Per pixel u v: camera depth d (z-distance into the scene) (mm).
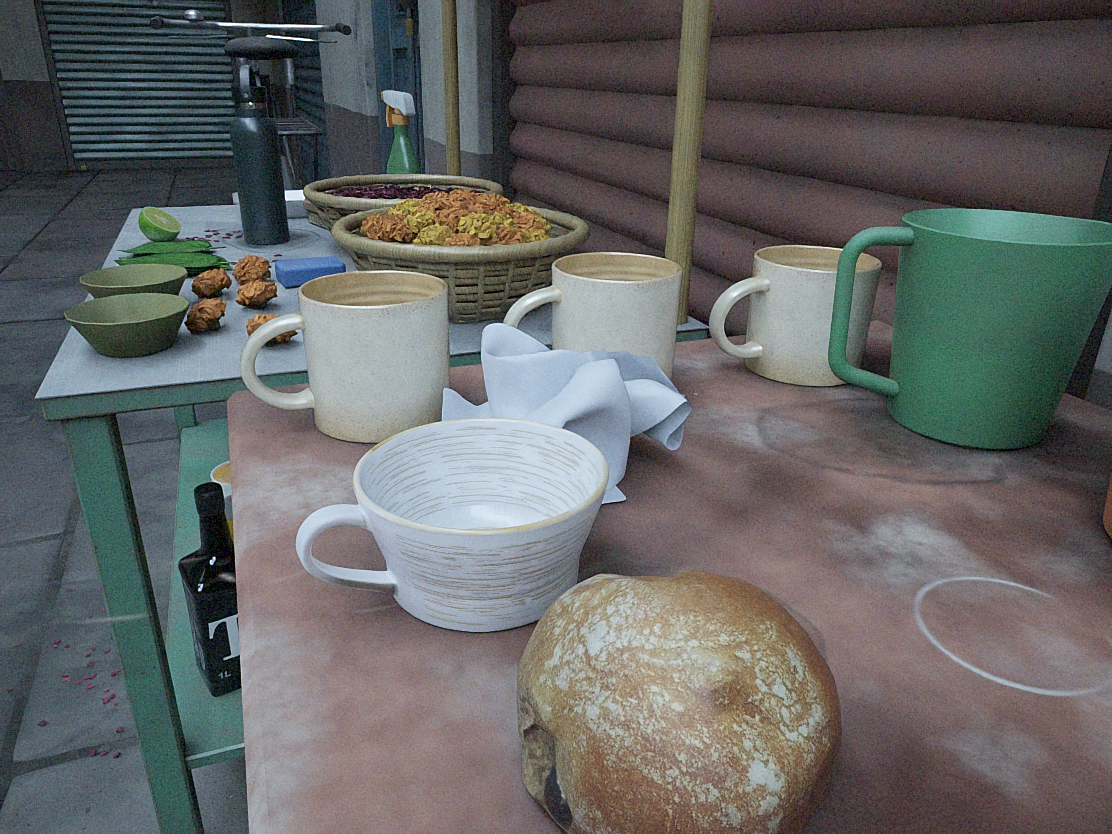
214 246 1304
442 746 266
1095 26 601
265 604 334
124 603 824
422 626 323
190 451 1662
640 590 240
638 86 1233
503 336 460
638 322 519
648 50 1209
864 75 799
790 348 570
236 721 985
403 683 293
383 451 355
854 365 579
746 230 1043
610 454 426
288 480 434
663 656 221
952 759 265
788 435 499
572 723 223
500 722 277
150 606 838
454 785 252
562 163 1542
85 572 1611
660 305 521
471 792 250
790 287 555
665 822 205
